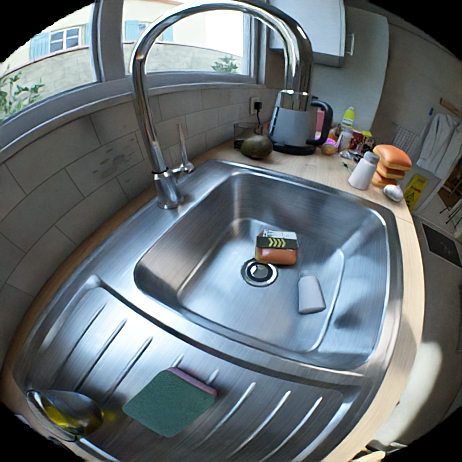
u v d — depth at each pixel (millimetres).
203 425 94
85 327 169
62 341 146
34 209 159
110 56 122
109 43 91
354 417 75
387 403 75
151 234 278
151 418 79
